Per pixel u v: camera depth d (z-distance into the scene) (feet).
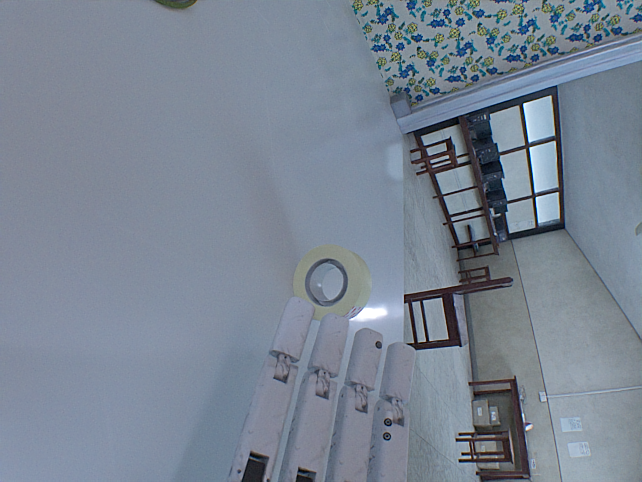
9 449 0.321
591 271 21.221
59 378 0.386
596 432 16.255
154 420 0.483
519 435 16.441
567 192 21.004
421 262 14.360
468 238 26.062
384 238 1.665
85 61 0.495
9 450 0.321
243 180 0.796
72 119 0.464
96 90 0.506
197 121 0.698
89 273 0.449
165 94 0.634
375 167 1.793
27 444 0.338
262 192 0.853
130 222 0.521
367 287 0.830
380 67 2.447
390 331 1.465
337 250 0.845
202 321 0.606
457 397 15.573
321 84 1.368
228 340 0.651
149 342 0.506
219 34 0.824
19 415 0.339
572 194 20.352
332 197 1.223
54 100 0.444
